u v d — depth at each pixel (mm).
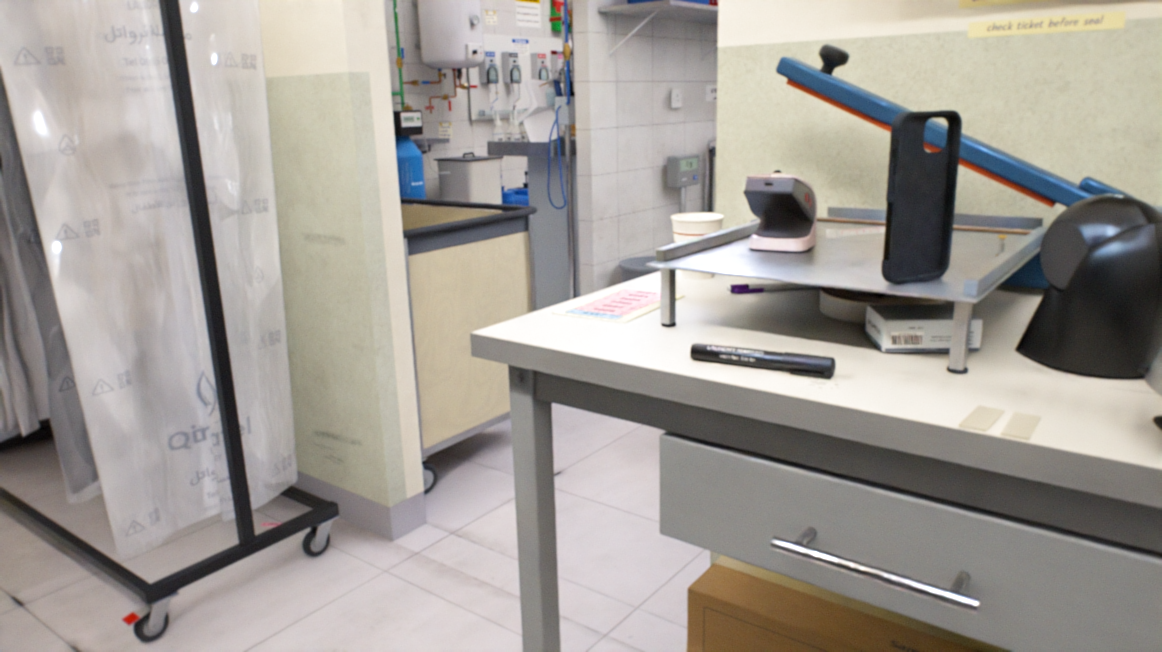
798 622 1138
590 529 2271
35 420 2314
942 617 693
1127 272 684
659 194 4151
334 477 2342
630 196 3951
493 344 901
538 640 1008
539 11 6762
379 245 2064
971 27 1133
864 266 850
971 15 1130
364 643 1816
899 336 794
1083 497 610
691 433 810
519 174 6849
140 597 1825
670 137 4158
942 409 660
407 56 5772
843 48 1242
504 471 2643
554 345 862
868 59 1224
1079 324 711
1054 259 744
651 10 3556
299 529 2089
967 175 1178
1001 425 625
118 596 2019
